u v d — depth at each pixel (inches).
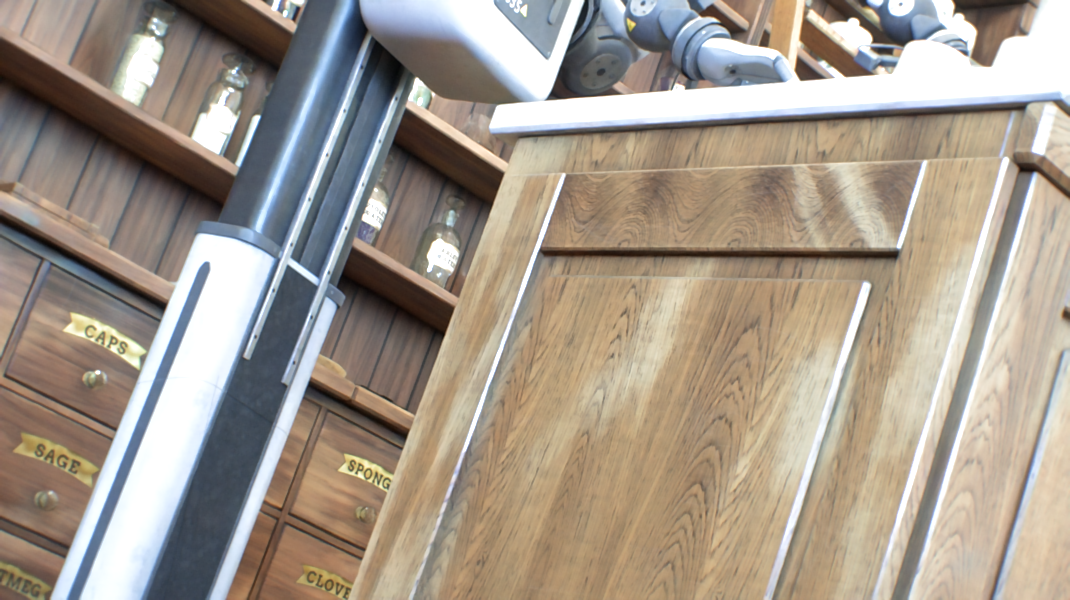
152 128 134.70
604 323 69.30
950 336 58.35
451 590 68.96
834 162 65.74
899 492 57.25
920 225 60.97
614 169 73.44
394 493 73.18
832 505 58.76
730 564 60.69
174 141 135.77
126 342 123.60
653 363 66.76
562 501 66.99
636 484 64.92
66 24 138.27
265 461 100.83
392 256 156.06
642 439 65.60
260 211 99.25
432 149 154.25
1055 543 60.94
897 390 58.89
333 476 133.45
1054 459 60.82
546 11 102.12
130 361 123.79
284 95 101.40
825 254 63.75
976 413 58.21
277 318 100.13
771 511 60.45
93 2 139.54
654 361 66.77
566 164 75.53
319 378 131.20
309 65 101.41
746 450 62.21
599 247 71.07
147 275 123.12
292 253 100.68
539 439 69.10
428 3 97.68
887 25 97.27
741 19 169.47
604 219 71.51
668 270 68.62
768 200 66.10
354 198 103.43
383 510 74.41
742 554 60.53
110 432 123.10
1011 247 59.33
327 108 101.34
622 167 73.17
